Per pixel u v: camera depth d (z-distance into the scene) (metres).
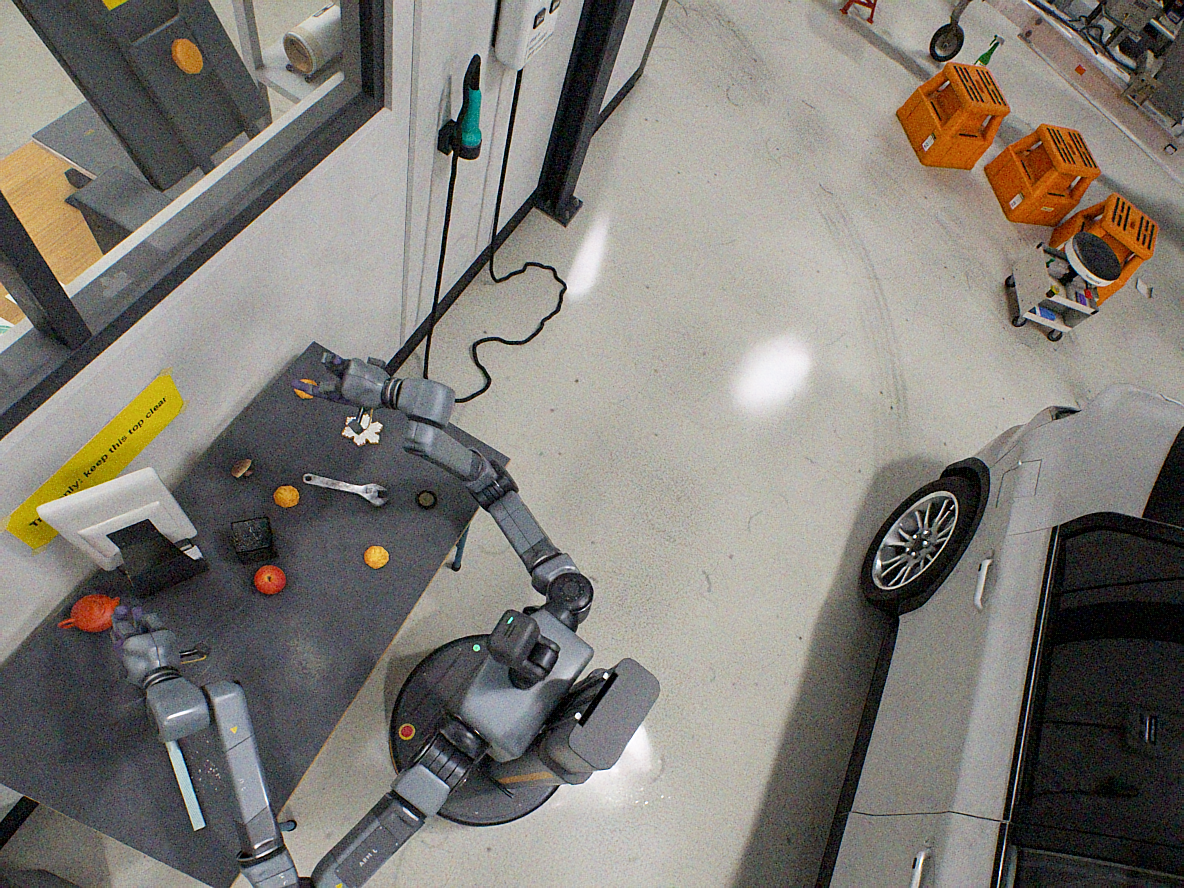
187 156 1.499
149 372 1.314
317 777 2.089
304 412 1.689
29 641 1.431
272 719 1.432
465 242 2.603
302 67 1.865
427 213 2.122
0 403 1.081
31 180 1.632
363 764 2.142
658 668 2.574
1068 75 4.486
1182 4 5.863
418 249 2.214
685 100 3.829
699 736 2.531
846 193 4.007
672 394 3.055
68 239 1.611
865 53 4.635
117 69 1.345
